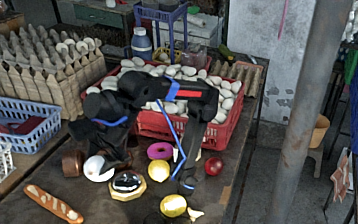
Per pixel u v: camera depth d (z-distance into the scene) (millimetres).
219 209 1107
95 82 1403
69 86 1232
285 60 2299
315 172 2603
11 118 1234
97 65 1376
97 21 2357
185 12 1698
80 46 1271
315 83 440
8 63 1138
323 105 3640
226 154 1341
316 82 440
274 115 2610
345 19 393
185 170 1026
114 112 700
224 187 1192
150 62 1541
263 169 2577
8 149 996
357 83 2147
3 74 1167
